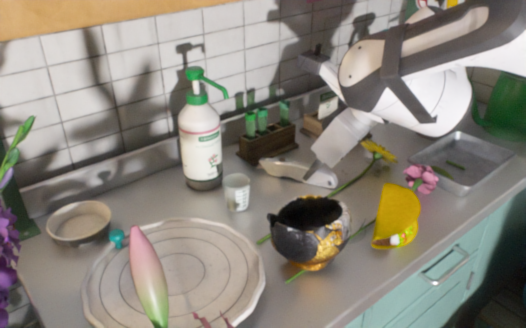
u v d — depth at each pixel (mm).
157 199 834
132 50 818
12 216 521
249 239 679
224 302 581
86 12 576
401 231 707
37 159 788
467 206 817
